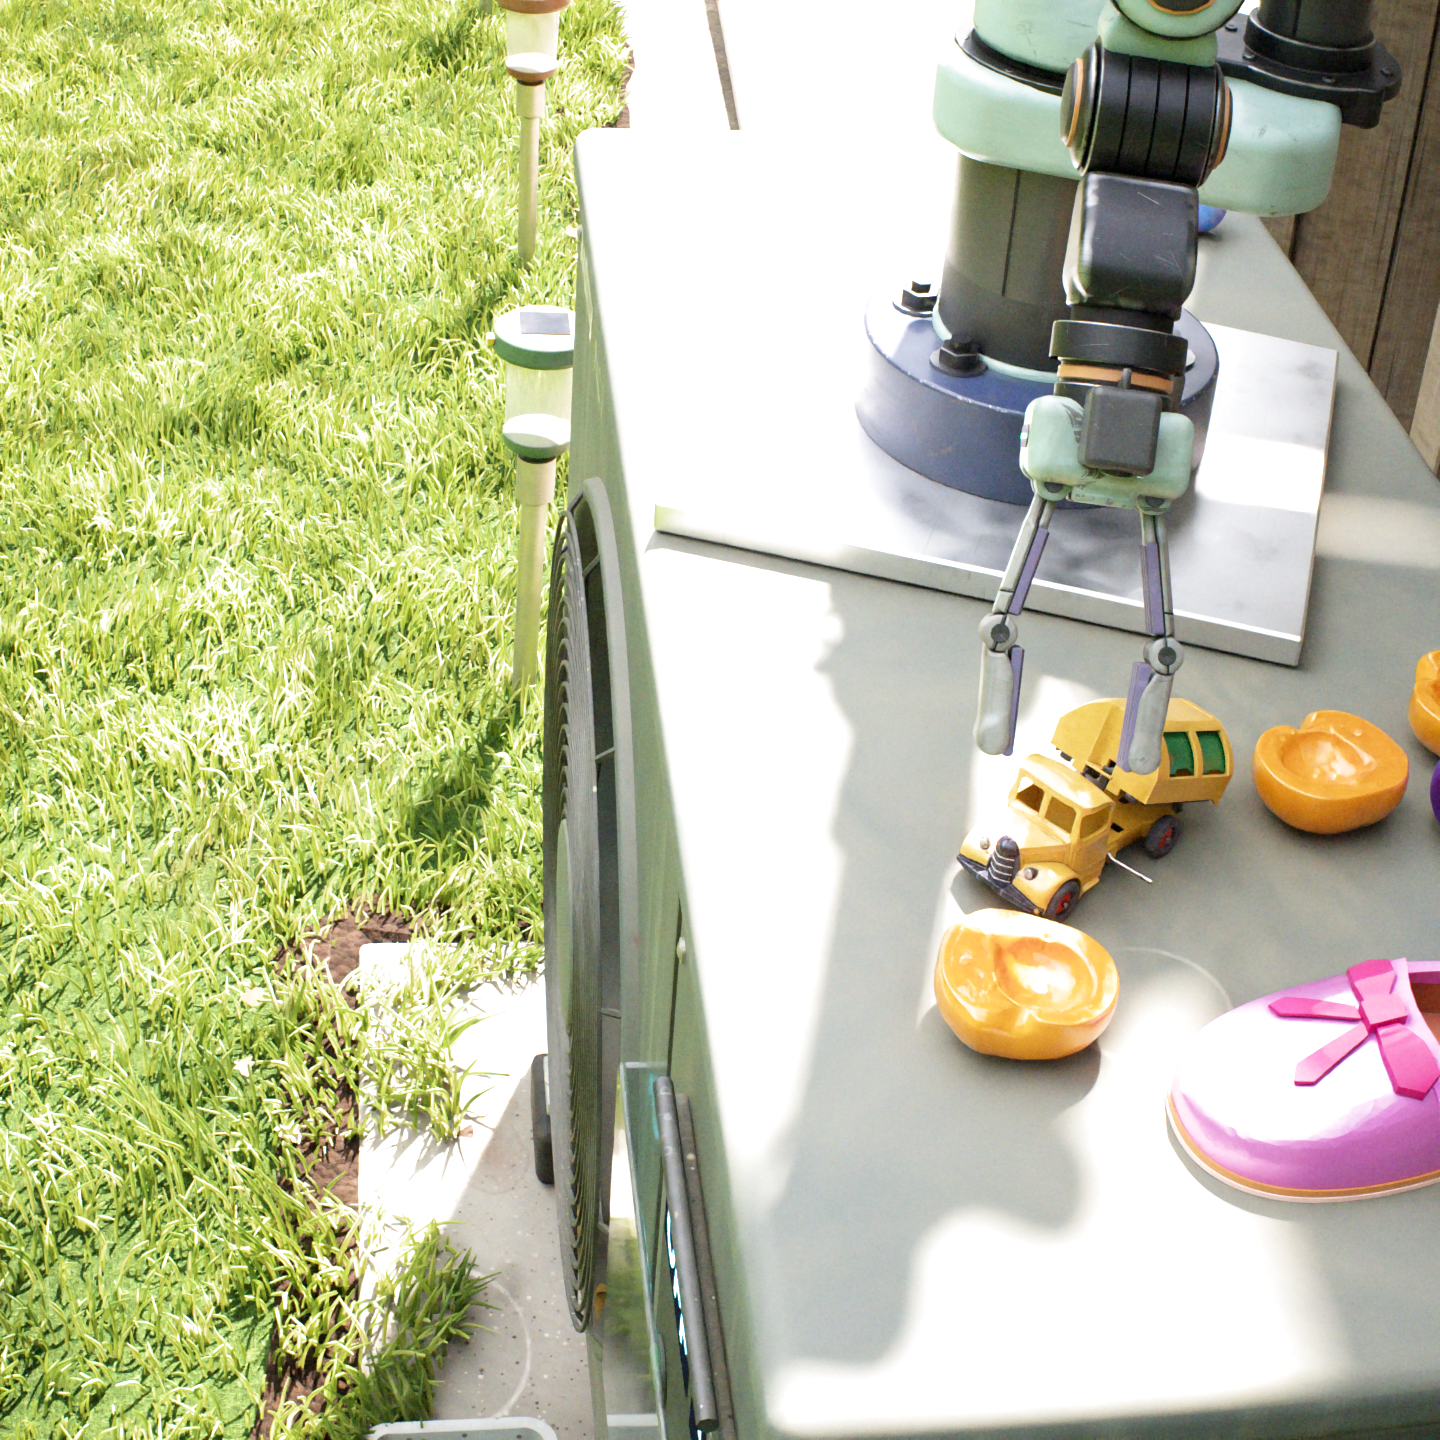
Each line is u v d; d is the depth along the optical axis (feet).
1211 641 3.372
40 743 6.982
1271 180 3.273
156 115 10.742
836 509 3.524
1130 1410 2.307
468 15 12.181
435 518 8.157
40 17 11.832
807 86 11.561
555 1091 4.919
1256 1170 2.523
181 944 6.221
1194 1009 2.775
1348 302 6.263
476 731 7.094
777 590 3.440
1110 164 2.571
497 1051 6.047
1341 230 6.152
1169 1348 2.357
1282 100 3.352
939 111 3.420
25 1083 5.886
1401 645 3.432
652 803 3.495
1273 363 4.013
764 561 3.500
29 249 9.645
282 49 11.536
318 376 8.922
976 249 3.528
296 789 6.765
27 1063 5.944
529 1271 5.464
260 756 6.908
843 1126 2.593
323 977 6.233
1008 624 2.633
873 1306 2.387
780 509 3.514
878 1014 2.740
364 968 6.136
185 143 10.526
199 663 7.395
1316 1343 2.367
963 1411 2.289
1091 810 2.844
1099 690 3.289
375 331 8.930
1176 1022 2.755
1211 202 3.315
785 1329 2.359
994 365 3.582
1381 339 6.309
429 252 9.834
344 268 9.610
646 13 12.285
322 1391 5.154
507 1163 5.736
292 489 8.154
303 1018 6.133
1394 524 3.713
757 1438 2.471
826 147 4.772
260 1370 5.222
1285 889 2.963
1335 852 3.029
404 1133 5.793
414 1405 5.004
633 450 3.746
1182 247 2.544
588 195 4.540
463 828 6.704
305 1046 5.938
